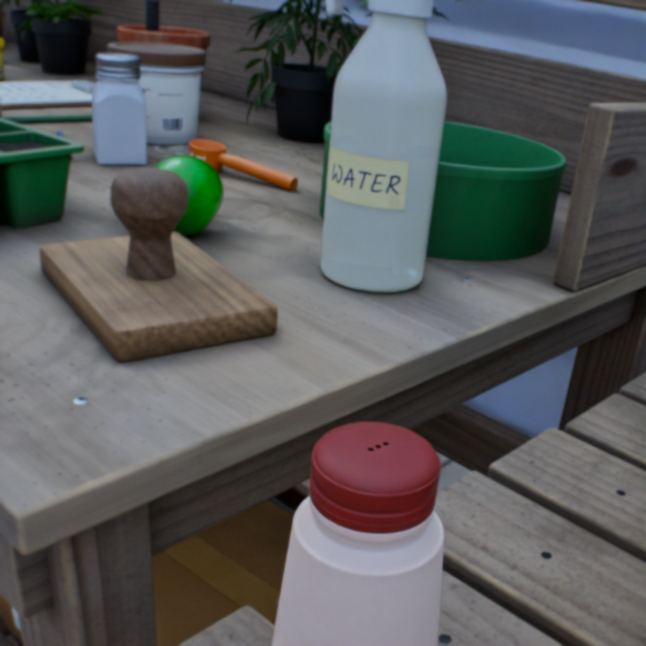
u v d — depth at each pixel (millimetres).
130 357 383
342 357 420
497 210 583
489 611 337
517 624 332
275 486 452
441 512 395
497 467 440
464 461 1157
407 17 446
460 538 379
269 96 882
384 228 486
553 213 640
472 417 1141
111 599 361
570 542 387
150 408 349
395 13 442
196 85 812
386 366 419
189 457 330
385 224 485
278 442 372
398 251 496
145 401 354
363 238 489
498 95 865
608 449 481
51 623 368
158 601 819
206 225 553
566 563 372
